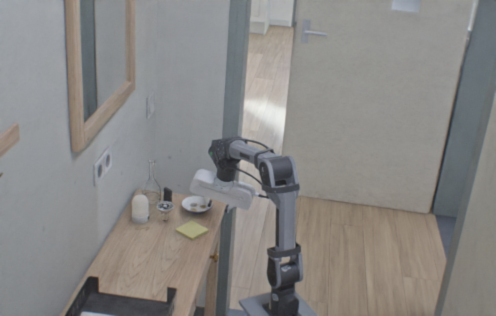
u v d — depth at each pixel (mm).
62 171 1624
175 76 2456
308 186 4029
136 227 2102
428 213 4002
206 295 2439
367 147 3862
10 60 1275
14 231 1387
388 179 3927
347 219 3858
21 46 1315
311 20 3602
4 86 1263
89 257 1920
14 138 1178
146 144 2442
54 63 1493
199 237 2079
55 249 1639
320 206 3976
